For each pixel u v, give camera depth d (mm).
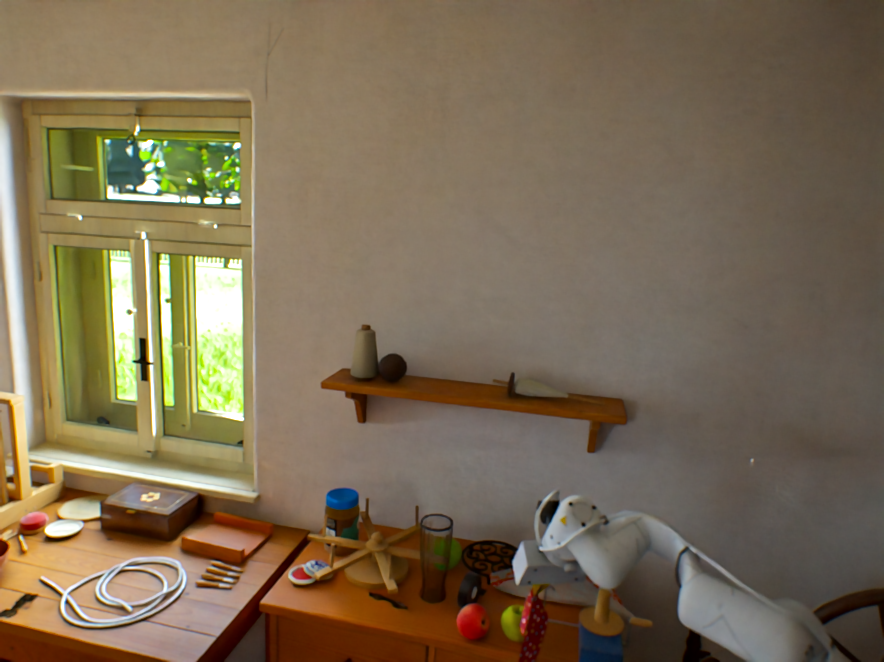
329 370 1808
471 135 1597
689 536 1662
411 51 1592
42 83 1846
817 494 1569
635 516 1029
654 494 1662
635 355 1607
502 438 1728
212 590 1594
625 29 1473
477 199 1624
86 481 2084
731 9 1416
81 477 2085
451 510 1803
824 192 1442
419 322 1720
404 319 1728
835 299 1478
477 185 1617
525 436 1712
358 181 1686
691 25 1441
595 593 1567
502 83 1557
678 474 1638
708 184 1495
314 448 1866
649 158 1514
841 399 1516
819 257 1470
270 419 1881
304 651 1486
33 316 2128
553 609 1498
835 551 1584
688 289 1549
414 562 1669
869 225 1434
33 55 1836
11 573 1611
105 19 1764
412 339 1734
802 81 1411
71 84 1825
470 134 1598
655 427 1629
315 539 1635
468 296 1676
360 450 1833
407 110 1622
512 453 1730
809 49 1396
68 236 2035
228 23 1686
